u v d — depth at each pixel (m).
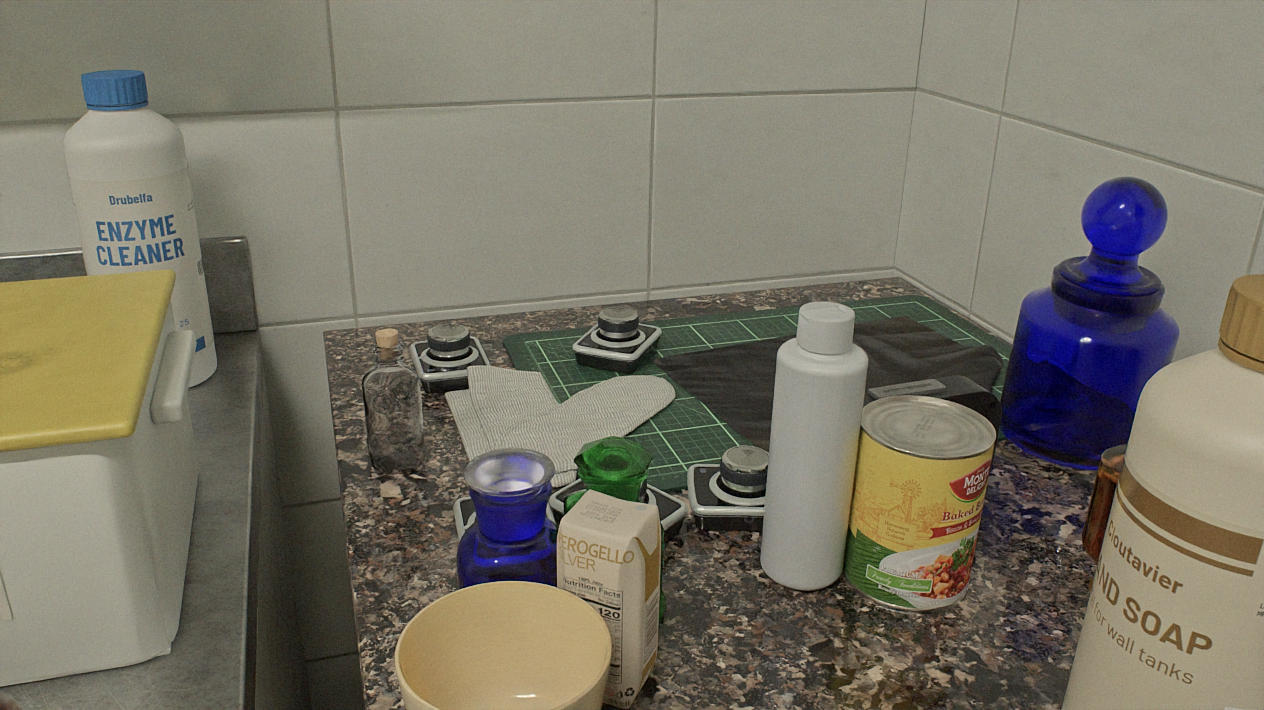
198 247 0.823
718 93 1.015
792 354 0.555
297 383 0.997
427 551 0.632
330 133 0.916
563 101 0.971
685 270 1.079
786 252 1.108
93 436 0.469
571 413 0.787
